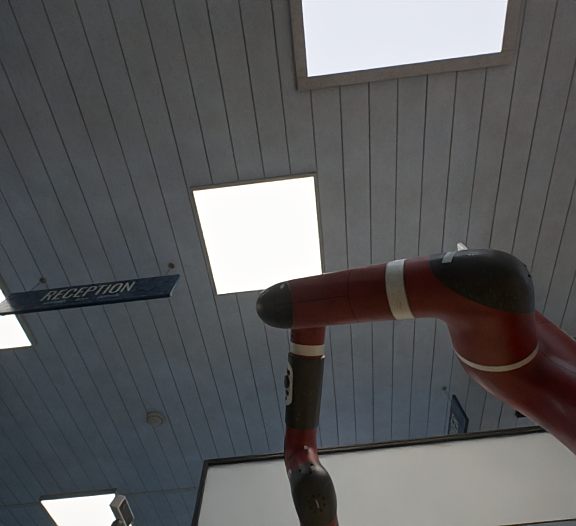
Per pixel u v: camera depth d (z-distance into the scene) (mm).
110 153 1675
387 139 1677
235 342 2187
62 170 1704
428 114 1632
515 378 602
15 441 2532
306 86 1549
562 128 1674
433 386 2391
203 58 1512
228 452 2639
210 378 2312
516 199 1823
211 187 1724
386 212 1837
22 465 2648
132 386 2327
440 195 1804
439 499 1403
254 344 2197
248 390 2367
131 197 1770
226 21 1456
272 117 1622
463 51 1513
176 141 1658
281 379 2331
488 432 1606
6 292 1963
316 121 1634
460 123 1653
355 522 1368
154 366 2256
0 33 1456
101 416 2442
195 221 1839
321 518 763
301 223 1816
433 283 585
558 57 1542
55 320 2084
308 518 765
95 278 1967
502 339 574
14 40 1467
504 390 620
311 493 766
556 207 1847
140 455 2630
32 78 1530
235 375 2306
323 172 1738
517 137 1687
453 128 1662
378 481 1492
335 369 2304
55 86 1546
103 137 1643
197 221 1799
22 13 1428
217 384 2337
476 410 2504
